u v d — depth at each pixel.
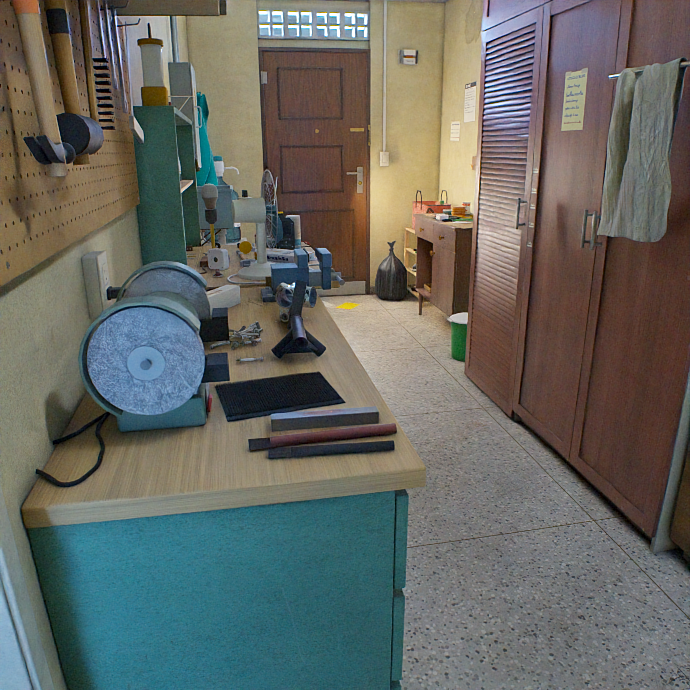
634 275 1.890
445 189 5.028
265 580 0.769
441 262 3.975
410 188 5.139
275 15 5.092
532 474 2.382
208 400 0.881
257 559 0.756
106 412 0.902
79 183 0.963
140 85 1.870
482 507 2.168
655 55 1.702
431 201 5.125
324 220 5.090
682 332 1.682
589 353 2.162
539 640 1.561
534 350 2.594
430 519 2.102
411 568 1.854
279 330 1.333
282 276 1.585
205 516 0.722
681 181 1.649
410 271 5.152
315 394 0.970
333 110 4.814
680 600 1.683
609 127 1.945
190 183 2.264
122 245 1.425
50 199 0.802
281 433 0.848
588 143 2.079
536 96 2.392
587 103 2.063
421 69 4.837
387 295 5.107
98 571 0.719
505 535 2.006
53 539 0.694
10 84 0.666
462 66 4.458
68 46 0.742
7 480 0.645
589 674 1.449
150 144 1.611
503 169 2.766
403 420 2.879
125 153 1.413
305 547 0.764
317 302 1.573
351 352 1.184
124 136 1.411
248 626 0.788
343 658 0.838
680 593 1.710
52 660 0.729
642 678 1.429
